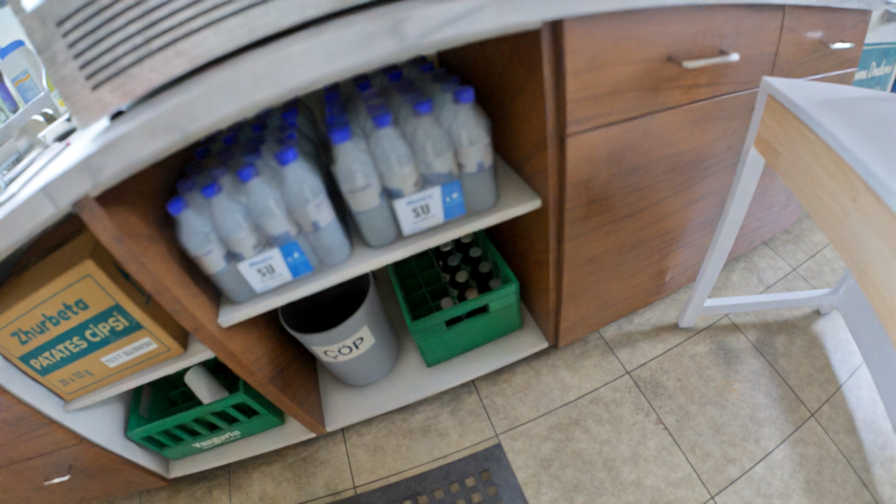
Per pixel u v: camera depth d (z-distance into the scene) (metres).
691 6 0.428
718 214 0.817
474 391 1.016
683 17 0.438
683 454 0.777
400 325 1.071
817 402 0.749
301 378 0.868
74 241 0.497
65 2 0.245
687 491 0.714
